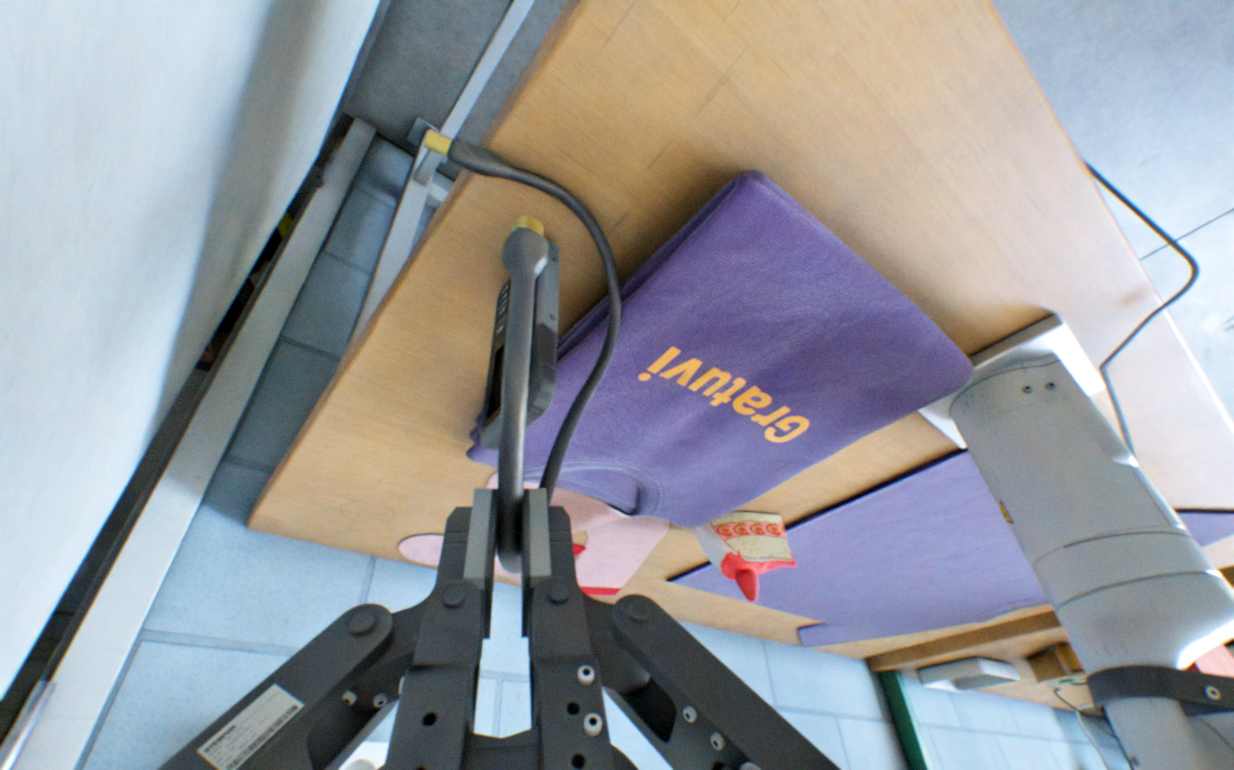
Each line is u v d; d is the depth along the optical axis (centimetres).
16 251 15.4
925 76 27.8
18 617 36.6
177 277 36.0
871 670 130.8
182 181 27.5
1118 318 42.3
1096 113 119.8
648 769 80.3
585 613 12.4
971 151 31.0
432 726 9.4
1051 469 38.9
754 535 63.1
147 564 55.2
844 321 37.3
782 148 30.4
